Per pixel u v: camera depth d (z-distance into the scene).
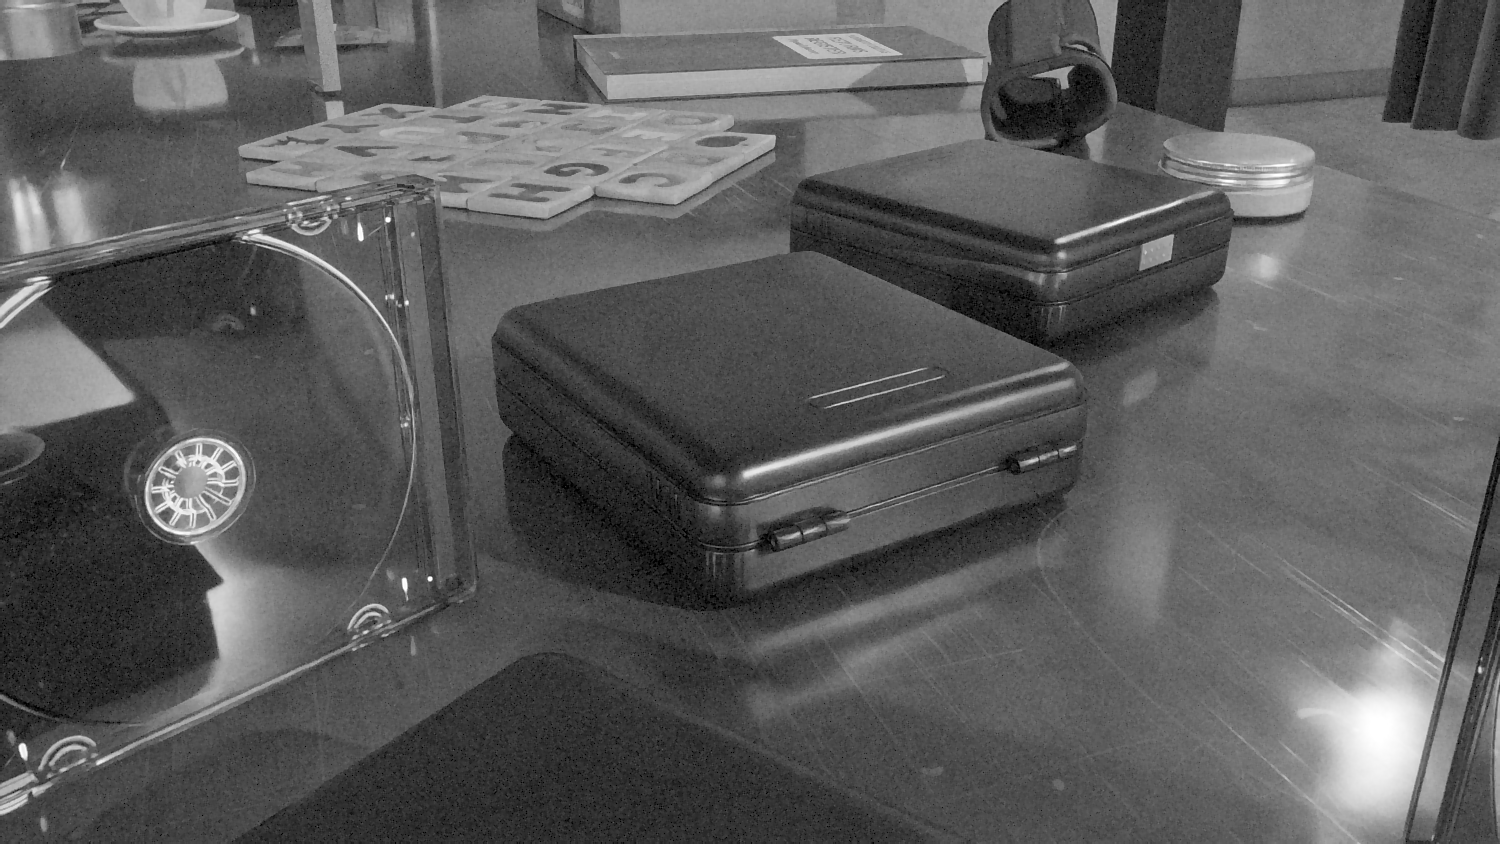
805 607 0.393
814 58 1.143
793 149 0.936
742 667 0.366
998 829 0.307
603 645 0.376
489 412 0.523
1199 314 0.623
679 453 0.384
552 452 0.461
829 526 0.384
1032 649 0.373
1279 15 5.039
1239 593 0.400
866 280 0.514
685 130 0.954
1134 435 0.502
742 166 0.891
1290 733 0.339
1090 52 0.882
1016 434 0.422
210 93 1.135
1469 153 4.404
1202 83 3.081
